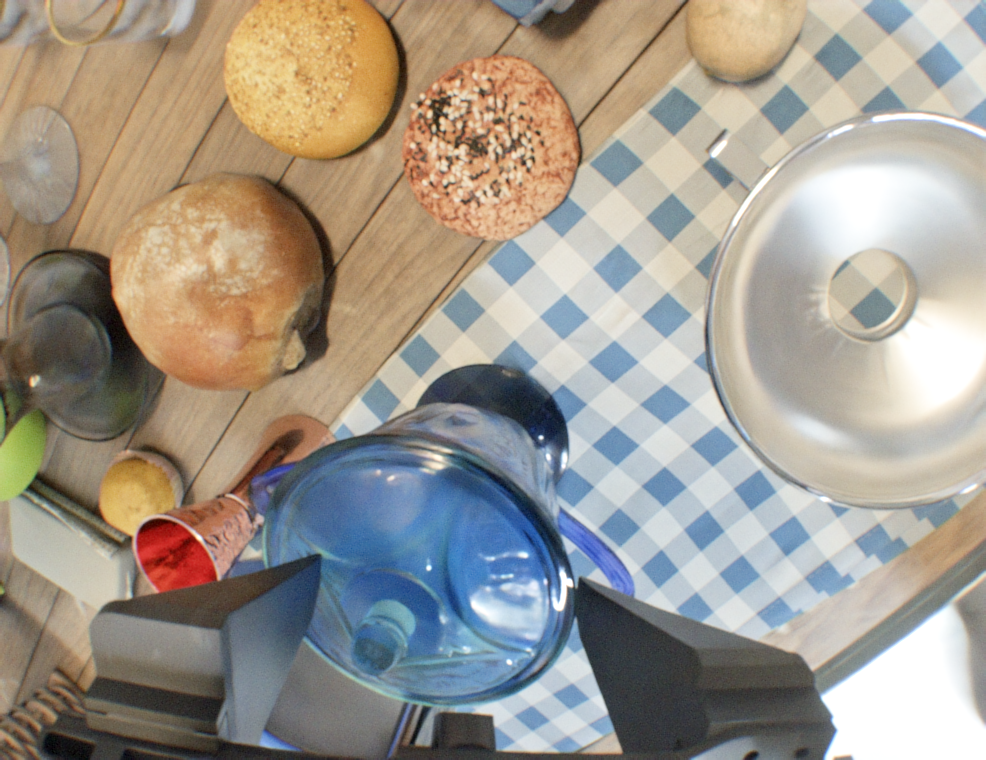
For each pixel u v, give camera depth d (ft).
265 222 0.892
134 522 1.131
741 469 0.986
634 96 0.852
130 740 0.403
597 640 0.622
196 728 0.405
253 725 0.496
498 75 0.838
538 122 0.844
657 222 0.894
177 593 0.456
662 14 0.808
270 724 1.406
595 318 0.958
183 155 1.013
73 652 1.537
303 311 0.975
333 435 1.114
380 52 0.834
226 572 0.843
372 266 1.010
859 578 1.007
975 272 0.752
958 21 0.706
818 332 0.842
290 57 0.811
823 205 0.770
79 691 1.575
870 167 0.733
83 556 1.290
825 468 0.819
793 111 0.807
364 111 0.860
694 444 0.988
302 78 0.823
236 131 0.981
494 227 0.907
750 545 1.022
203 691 0.425
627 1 0.811
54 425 1.272
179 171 1.023
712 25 0.676
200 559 0.928
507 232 0.912
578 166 0.897
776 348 0.841
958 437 0.784
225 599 0.462
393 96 0.882
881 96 0.772
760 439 0.798
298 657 1.289
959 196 0.717
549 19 0.840
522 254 0.951
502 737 1.270
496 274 0.969
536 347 0.990
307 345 1.078
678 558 1.057
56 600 1.476
